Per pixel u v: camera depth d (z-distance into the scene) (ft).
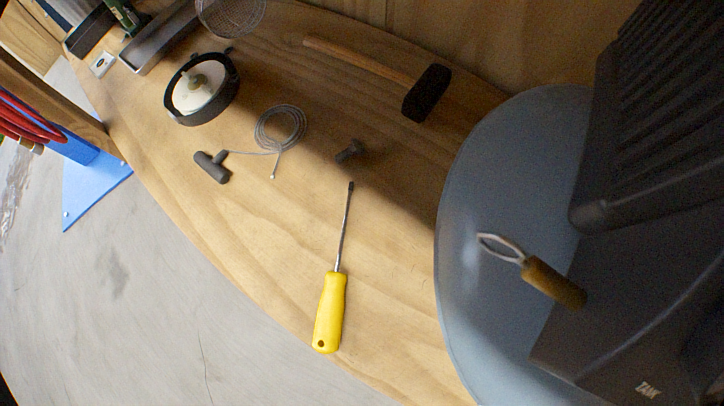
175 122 1.317
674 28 0.194
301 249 1.106
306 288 1.057
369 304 1.039
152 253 1.777
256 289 1.051
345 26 1.519
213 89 1.260
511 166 0.542
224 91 1.249
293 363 1.570
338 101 1.329
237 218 1.145
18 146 2.245
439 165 1.221
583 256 0.337
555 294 0.287
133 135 1.303
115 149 1.418
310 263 1.089
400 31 1.605
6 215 1.822
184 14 1.666
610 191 0.298
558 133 0.518
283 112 1.313
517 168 0.532
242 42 1.501
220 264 1.080
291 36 1.499
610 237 0.293
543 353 0.293
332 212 1.155
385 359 0.968
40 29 1.439
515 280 0.457
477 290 0.501
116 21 1.795
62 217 1.807
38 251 1.702
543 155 0.510
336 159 1.185
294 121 1.277
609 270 0.263
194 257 1.780
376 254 1.101
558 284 0.284
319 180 1.199
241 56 1.457
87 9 1.682
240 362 1.555
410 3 1.349
